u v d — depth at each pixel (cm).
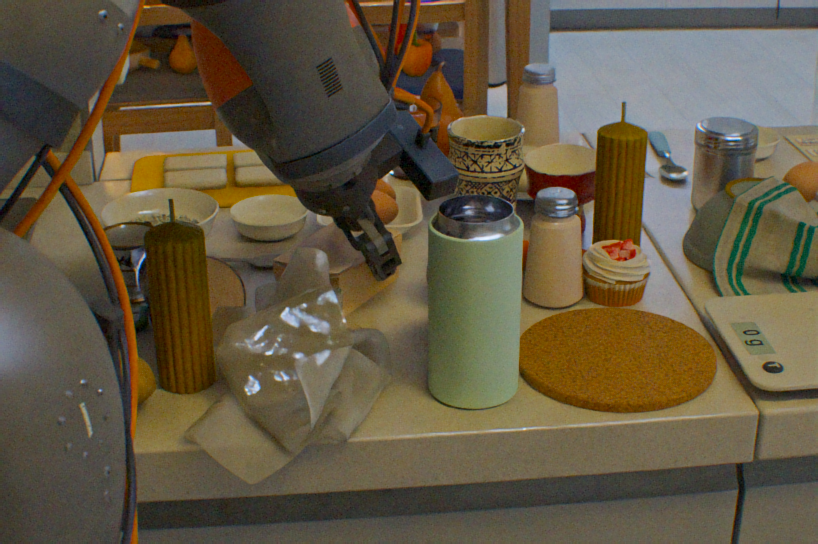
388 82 103.6
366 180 117.5
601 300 128.0
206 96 325.9
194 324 111.6
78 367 61.8
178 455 106.7
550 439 109.4
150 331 124.5
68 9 63.9
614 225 133.6
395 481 109.7
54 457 60.2
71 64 65.6
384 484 109.8
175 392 114.2
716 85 472.1
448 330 108.9
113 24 66.7
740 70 489.0
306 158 100.3
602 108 448.4
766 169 160.7
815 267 129.3
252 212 146.5
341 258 127.2
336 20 93.7
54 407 60.1
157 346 113.3
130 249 126.5
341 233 132.2
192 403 112.8
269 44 91.9
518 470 110.5
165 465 106.9
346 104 97.7
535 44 480.2
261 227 139.9
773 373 112.6
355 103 98.3
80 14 64.5
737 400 112.2
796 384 111.0
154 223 144.2
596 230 135.3
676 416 110.1
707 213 136.5
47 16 63.3
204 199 145.4
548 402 112.5
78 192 82.3
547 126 162.3
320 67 94.3
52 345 60.8
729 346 117.5
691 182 156.8
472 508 114.4
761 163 162.5
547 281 126.3
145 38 371.4
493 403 111.4
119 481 66.1
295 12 91.0
